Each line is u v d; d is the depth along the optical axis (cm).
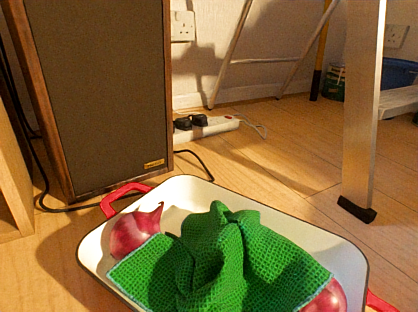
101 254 39.2
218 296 30.7
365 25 43.9
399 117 110.8
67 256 41.5
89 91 45.0
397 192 62.3
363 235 49.3
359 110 48.2
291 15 107.0
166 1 45.9
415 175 69.7
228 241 33.5
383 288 39.8
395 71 95.5
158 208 40.4
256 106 111.1
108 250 40.2
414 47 108.4
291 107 113.0
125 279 36.2
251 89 112.4
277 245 35.6
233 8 92.4
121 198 51.7
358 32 45.2
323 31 109.4
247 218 38.2
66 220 48.2
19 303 34.8
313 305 30.0
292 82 124.5
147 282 36.8
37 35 37.4
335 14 119.8
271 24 103.9
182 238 45.1
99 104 47.0
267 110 107.6
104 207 42.5
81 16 39.6
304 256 34.1
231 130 87.4
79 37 40.6
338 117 105.8
